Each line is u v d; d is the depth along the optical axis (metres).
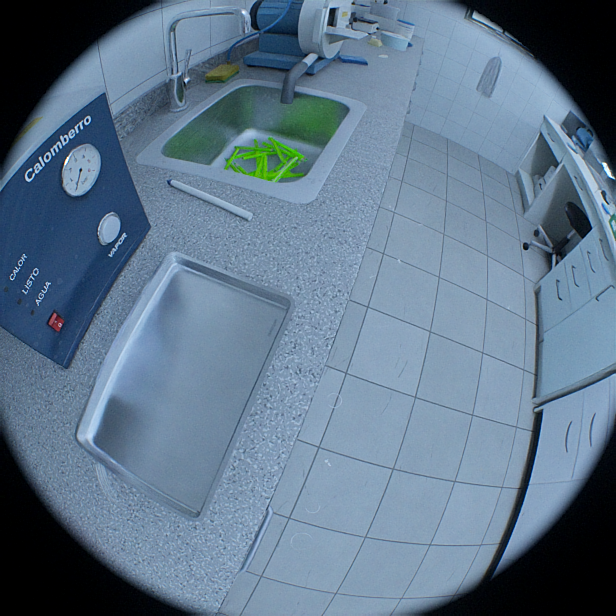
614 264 0.795
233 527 0.253
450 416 1.206
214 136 0.683
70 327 0.287
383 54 0.968
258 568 0.834
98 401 0.291
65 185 0.207
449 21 1.271
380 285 1.474
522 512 0.859
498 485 1.043
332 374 1.257
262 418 0.315
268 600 0.748
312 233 0.433
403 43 1.039
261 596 0.757
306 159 0.734
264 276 0.394
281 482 1.034
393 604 0.745
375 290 1.459
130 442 0.279
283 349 0.354
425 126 2.281
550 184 1.549
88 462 0.255
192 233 0.415
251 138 0.806
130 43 0.366
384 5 1.189
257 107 0.730
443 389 1.263
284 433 0.310
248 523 0.257
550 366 1.173
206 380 0.326
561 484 0.720
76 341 0.304
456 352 1.351
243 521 0.258
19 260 0.179
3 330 0.301
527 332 1.446
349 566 0.865
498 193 2.008
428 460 1.110
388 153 0.551
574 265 1.157
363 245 0.433
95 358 0.317
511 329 1.443
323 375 1.252
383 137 0.579
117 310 0.351
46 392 0.281
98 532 0.210
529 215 1.880
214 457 0.288
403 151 2.046
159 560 0.213
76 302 0.289
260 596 0.756
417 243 1.626
